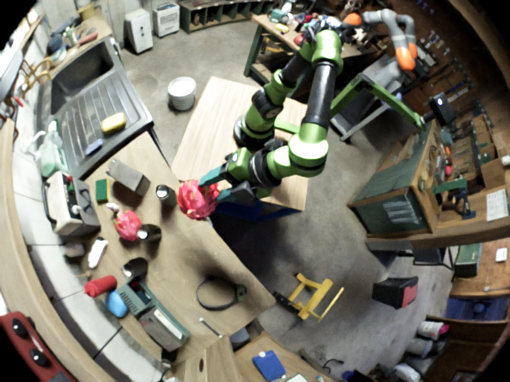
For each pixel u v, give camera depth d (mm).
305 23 1108
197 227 642
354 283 1688
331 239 1728
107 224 551
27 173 321
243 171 317
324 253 1678
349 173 1957
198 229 641
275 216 1053
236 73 1904
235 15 2091
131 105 656
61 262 368
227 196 406
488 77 916
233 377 316
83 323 285
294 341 1406
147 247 578
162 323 452
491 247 1712
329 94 279
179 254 604
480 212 648
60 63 537
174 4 1418
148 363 399
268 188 360
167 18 1517
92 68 797
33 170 372
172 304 551
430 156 1203
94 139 582
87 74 799
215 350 488
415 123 470
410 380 1026
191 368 420
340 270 1681
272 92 521
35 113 420
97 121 598
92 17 676
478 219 639
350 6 798
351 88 460
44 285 219
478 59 909
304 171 285
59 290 277
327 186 1842
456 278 2210
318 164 273
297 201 783
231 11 1970
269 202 754
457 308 2376
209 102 788
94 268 492
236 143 774
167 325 467
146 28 1335
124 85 658
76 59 605
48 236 358
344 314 1582
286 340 1394
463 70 1461
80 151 553
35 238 275
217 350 483
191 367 426
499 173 495
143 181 564
